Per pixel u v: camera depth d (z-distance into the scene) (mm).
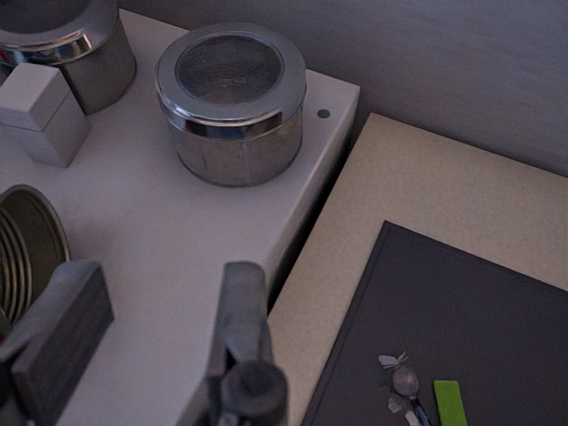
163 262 295
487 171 385
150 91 377
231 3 405
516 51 325
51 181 328
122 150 344
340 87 381
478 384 291
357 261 339
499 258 341
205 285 286
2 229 275
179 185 327
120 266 293
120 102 371
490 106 371
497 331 310
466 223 357
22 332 111
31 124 293
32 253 283
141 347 265
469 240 349
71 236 304
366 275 331
